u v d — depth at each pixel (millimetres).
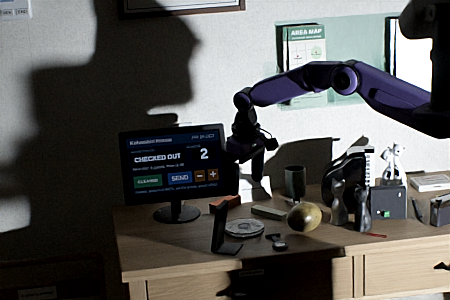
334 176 2393
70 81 2398
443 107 1249
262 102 2122
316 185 2586
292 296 2228
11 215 2477
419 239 2216
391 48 2497
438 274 2280
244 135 2163
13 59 2356
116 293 2597
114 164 2484
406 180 2500
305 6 2446
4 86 2372
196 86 2459
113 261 2566
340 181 2288
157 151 2330
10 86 2375
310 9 2451
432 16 1218
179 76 2443
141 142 2327
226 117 2499
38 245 2515
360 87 1975
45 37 2353
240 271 2184
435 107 1253
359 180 2395
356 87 1978
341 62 2015
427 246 2225
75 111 2423
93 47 2382
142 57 2411
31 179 2457
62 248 2529
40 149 2437
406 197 2308
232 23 2426
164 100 2456
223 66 2456
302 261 2180
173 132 2341
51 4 2332
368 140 2590
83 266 2556
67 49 2372
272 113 2518
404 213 2321
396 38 2485
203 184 2337
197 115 2483
